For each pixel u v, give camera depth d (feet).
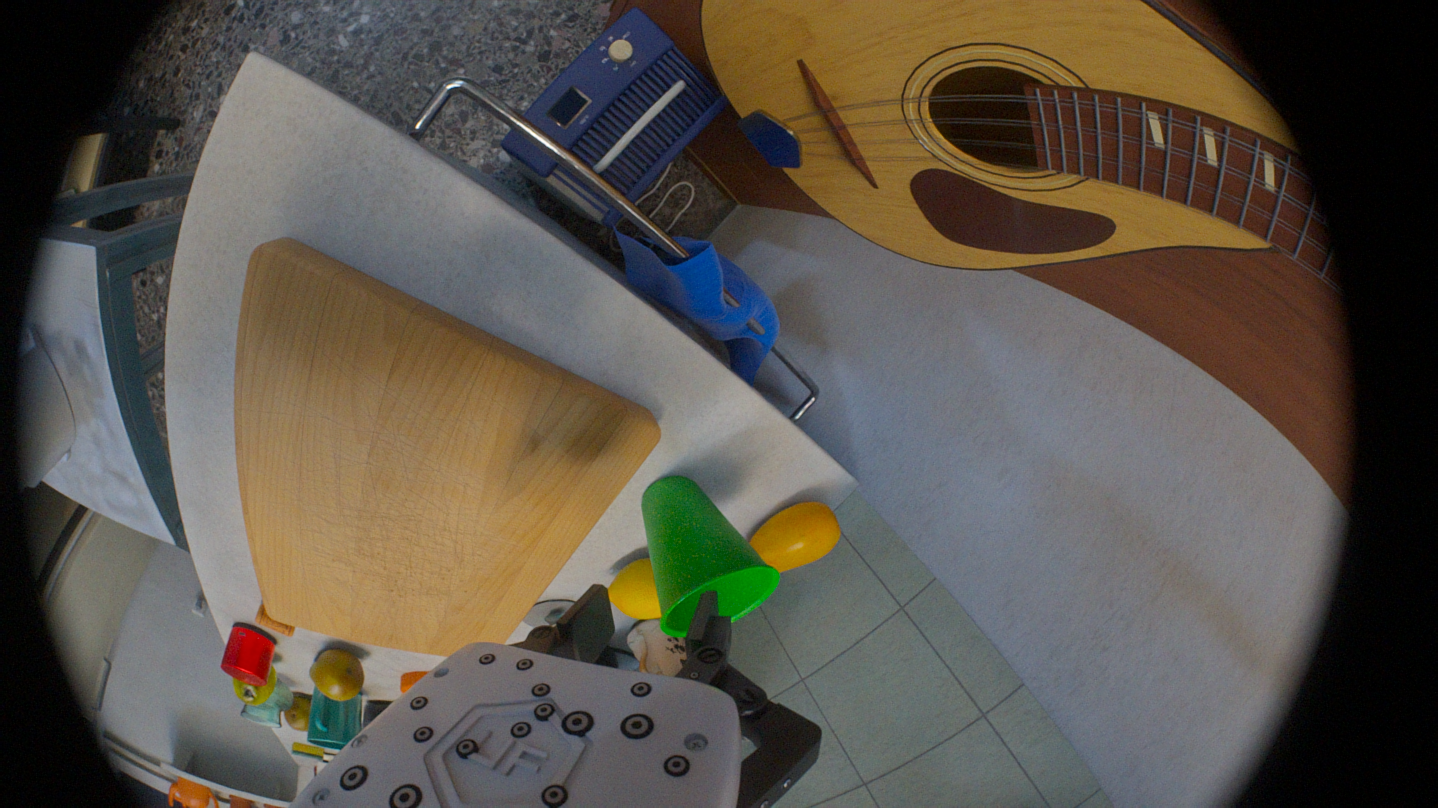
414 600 0.742
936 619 0.949
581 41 1.945
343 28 1.031
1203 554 0.349
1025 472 0.925
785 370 1.939
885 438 1.384
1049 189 0.374
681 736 0.212
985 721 0.667
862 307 1.724
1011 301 1.138
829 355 1.765
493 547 0.739
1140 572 0.512
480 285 0.507
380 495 0.553
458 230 0.444
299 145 0.251
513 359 0.536
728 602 0.807
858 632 1.117
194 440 0.341
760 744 0.271
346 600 0.652
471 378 0.519
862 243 1.885
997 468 1.007
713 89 1.385
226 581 0.507
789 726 0.267
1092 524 0.691
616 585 0.975
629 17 1.037
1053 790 0.385
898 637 1.010
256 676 0.524
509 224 0.472
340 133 0.277
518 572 0.818
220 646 1.921
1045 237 0.464
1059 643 0.627
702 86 1.361
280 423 0.394
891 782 0.744
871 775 0.801
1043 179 0.370
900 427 1.353
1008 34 0.204
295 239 0.323
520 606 0.906
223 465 0.403
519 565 0.804
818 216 2.276
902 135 0.553
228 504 0.440
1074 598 0.652
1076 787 0.337
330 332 0.377
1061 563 0.727
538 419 0.609
